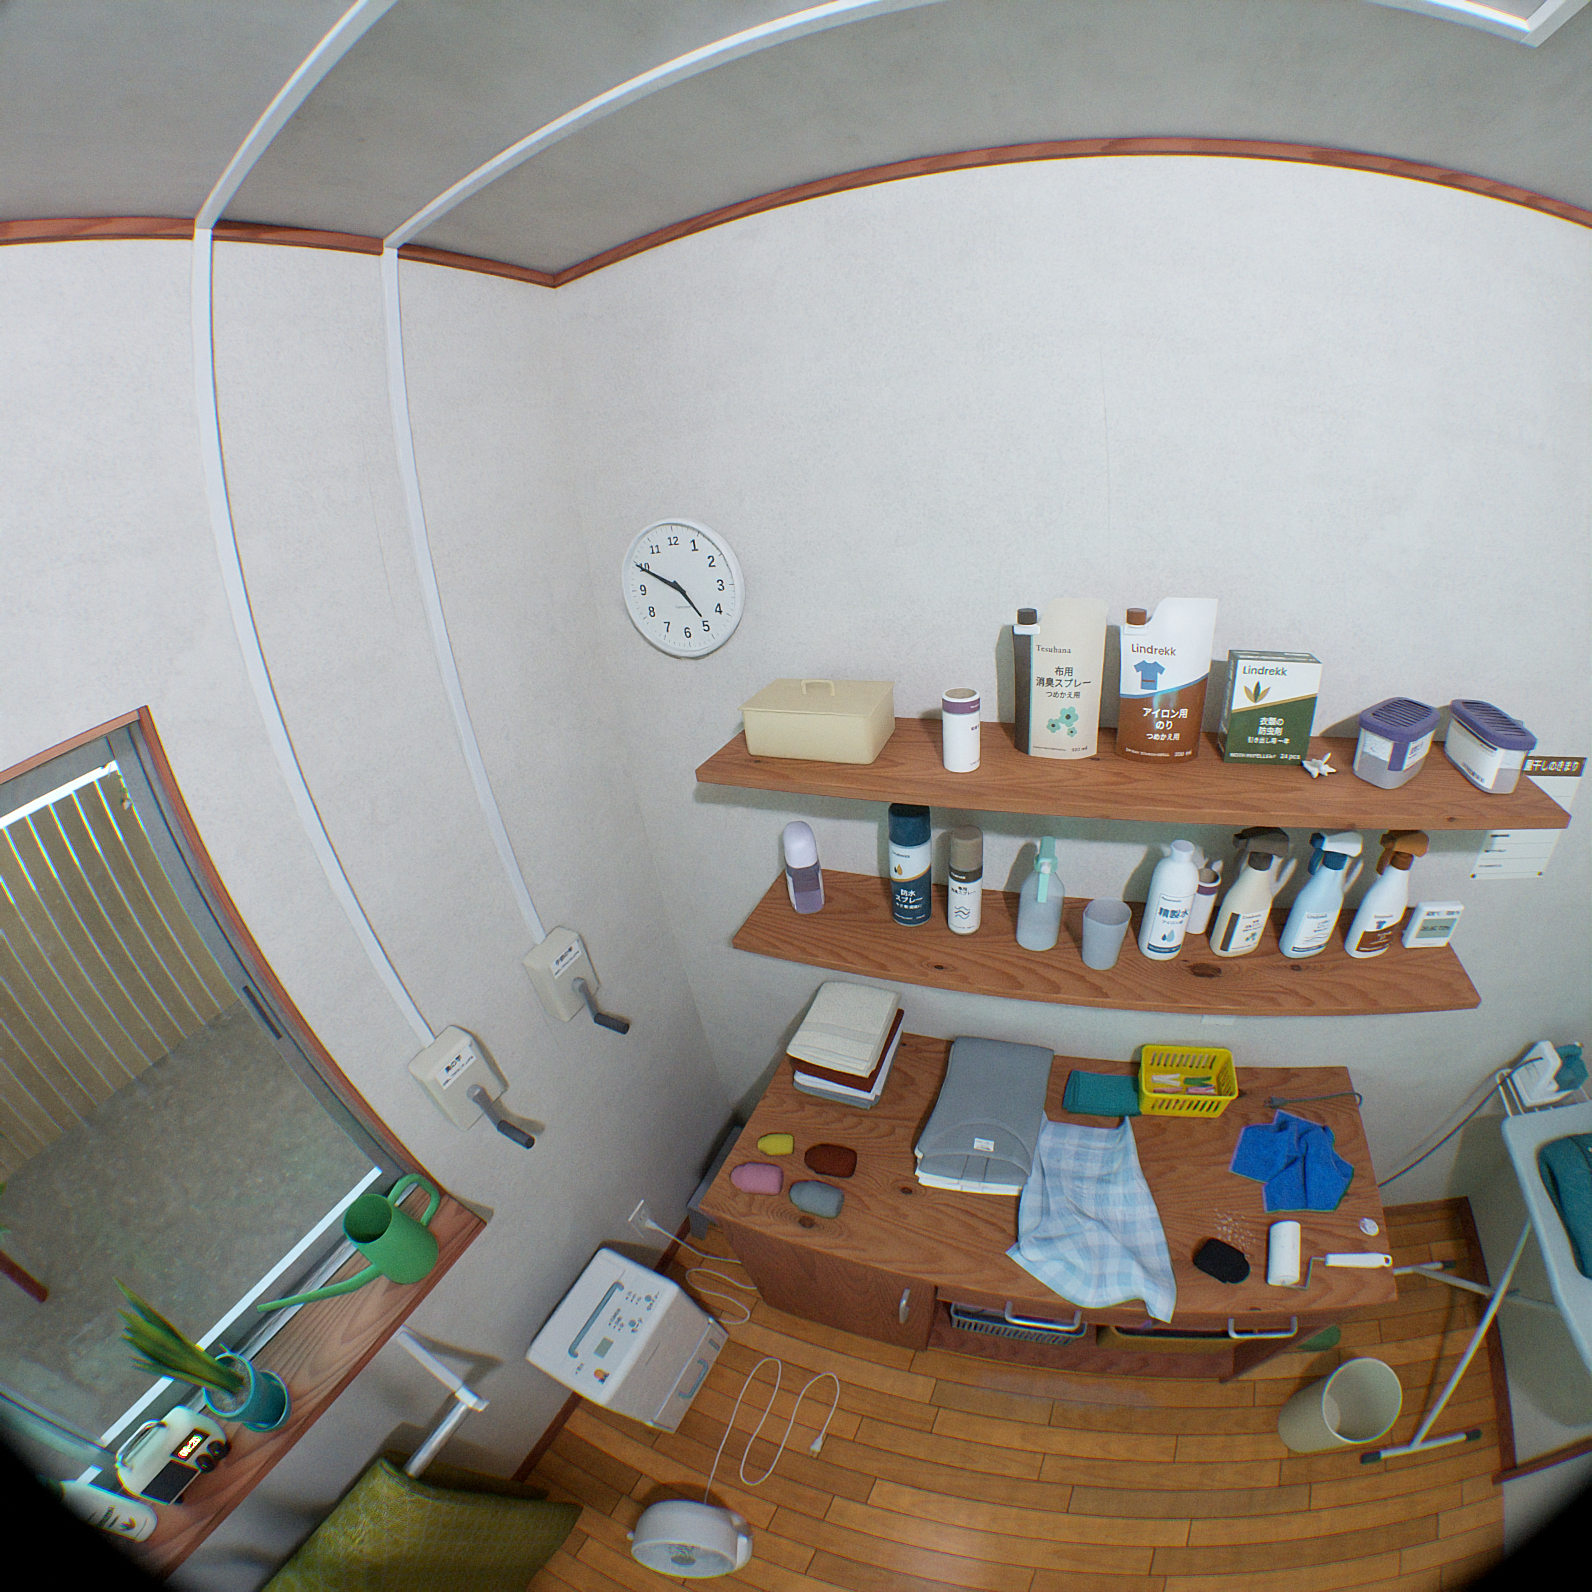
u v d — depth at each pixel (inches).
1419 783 21.60
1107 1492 20.76
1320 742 27.38
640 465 38.18
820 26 13.44
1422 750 21.42
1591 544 16.74
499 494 34.30
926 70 16.81
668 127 19.87
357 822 26.33
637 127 19.39
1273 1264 21.03
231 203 13.45
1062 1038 42.43
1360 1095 30.47
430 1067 27.18
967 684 35.49
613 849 46.50
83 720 13.31
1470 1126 29.45
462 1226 25.66
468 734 32.81
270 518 20.93
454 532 31.47
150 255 11.89
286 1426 9.70
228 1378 9.27
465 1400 17.13
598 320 35.29
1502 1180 26.93
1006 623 33.34
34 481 10.20
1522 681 21.31
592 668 43.81
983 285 26.94
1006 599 32.86
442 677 31.32
